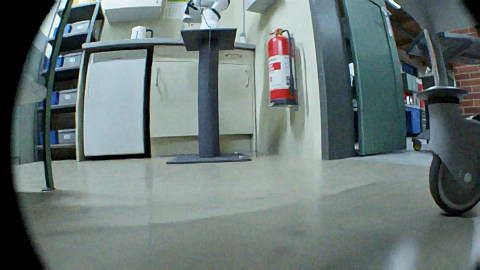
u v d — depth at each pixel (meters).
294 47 1.306
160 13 1.955
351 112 1.181
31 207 0.262
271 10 1.522
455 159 0.225
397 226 0.256
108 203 0.389
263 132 1.758
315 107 1.179
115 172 0.818
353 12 1.142
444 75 0.234
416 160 0.873
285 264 0.205
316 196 0.460
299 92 1.302
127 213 0.343
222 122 1.739
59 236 0.197
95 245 0.206
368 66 1.181
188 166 1.025
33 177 0.557
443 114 0.232
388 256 0.188
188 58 1.601
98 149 1.329
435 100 0.241
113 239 0.234
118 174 0.769
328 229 0.286
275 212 0.374
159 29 1.972
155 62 1.492
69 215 0.281
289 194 0.490
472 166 0.209
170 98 1.560
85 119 1.272
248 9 1.568
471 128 0.209
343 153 1.142
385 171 0.681
